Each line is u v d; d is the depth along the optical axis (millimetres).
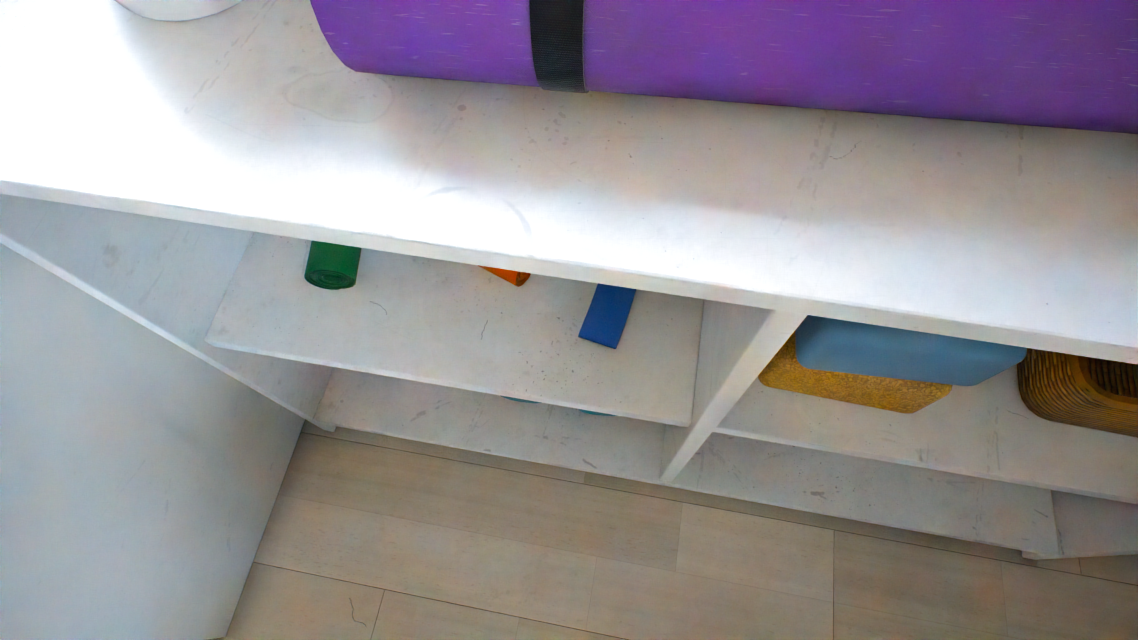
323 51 363
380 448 929
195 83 355
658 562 852
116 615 629
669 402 577
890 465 825
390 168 326
